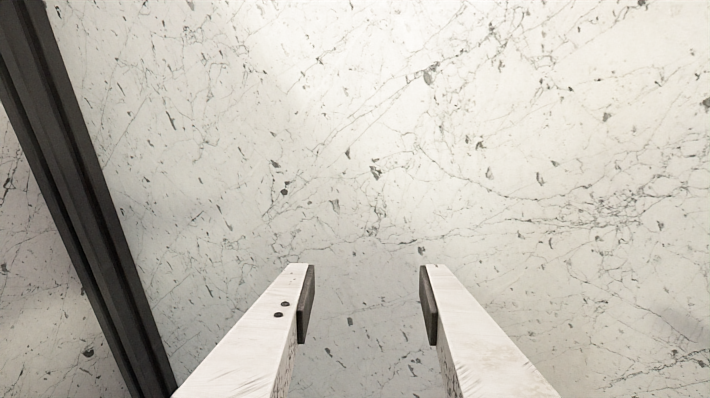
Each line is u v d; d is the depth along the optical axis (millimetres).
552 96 295
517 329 401
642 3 255
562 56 282
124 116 439
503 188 339
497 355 120
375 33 315
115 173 485
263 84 367
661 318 347
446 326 133
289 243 446
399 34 310
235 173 425
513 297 385
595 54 275
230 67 370
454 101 319
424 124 336
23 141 444
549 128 306
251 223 451
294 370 551
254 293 504
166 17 367
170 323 596
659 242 318
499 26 286
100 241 504
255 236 458
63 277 520
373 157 365
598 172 309
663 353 361
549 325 387
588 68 280
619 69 275
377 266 421
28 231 474
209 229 477
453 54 304
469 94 313
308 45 337
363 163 371
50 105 426
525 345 406
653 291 338
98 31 398
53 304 515
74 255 516
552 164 317
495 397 105
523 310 388
